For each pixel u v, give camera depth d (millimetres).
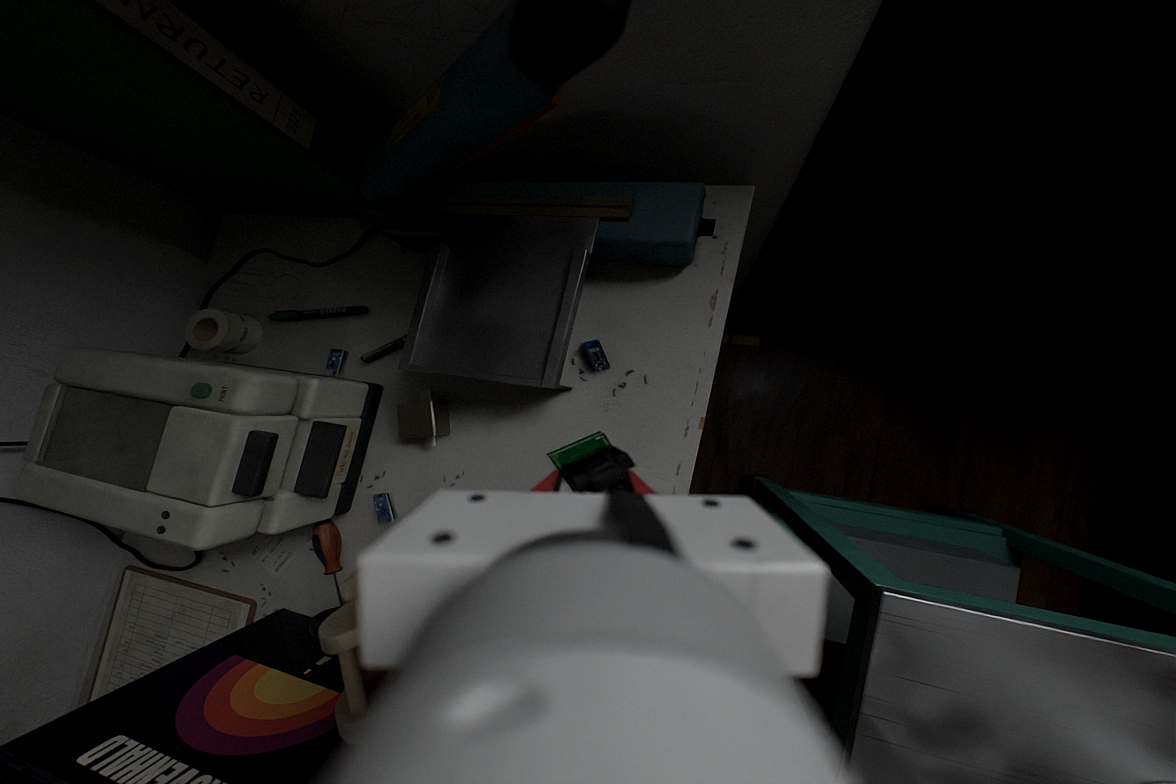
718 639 59
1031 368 936
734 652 58
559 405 415
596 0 150
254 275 529
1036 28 1020
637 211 352
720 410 1077
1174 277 898
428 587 99
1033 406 926
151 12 256
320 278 504
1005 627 327
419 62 394
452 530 115
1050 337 935
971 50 1048
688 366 391
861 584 387
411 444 448
